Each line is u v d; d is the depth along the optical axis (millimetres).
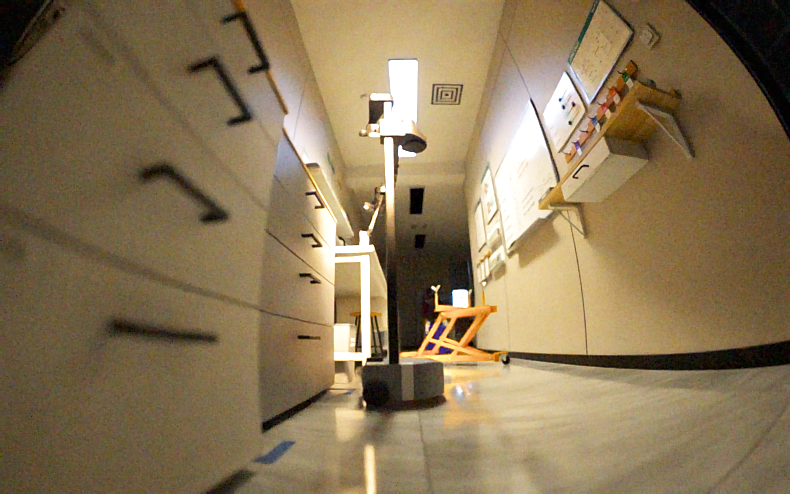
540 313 2021
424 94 3103
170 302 258
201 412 278
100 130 147
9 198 64
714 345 500
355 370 2302
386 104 1346
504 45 2090
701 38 345
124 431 152
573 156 1424
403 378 994
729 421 200
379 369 1000
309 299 1059
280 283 803
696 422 274
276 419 734
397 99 3146
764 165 275
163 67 208
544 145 1754
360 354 1523
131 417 167
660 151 745
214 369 326
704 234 575
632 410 487
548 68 1481
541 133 1757
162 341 237
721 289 496
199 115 296
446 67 2684
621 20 685
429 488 357
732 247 449
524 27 1623
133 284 204
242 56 373
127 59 153
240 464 329
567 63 1233
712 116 439
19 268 77
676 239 721
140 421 177
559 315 1719
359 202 5845
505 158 2572
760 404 162
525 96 1933
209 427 285
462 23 2111
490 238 3193
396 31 2239
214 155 344
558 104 1463
